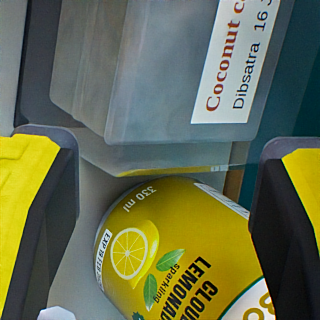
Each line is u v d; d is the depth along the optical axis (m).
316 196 0.097
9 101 0.217
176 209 0.227
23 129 0.118
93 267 0.256
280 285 0.100
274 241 0.104
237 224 0.214
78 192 0.124
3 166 0.108
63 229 0.115
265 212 0.109
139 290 0.222
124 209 0.241
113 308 0.288
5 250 0.090
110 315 0.289
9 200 0.100
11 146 0.113
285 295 0.095
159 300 0.212
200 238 0.212
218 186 0.282
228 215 0.220
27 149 0.113
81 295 0.275
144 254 0.223
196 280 0.202
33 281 0.090
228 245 0.205
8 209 0.098
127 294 0.230
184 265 0.208
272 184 0.105
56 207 0.107
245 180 0.359
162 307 0.211
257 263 0.195
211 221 0.217
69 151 0.115
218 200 0.231
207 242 0.209
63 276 0.265
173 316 0.206
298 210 0.096
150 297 0.217
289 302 0.091
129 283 0.228
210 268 0.201
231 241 0.206
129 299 0.229
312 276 0.084
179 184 0.242
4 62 0.210
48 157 0.112
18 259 0.090
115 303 0.245
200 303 0.197
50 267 0.109
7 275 0.087
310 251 0.088
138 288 0.223
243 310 0.185
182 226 0.220
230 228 0.212
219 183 0.281
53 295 0.268
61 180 0.108
